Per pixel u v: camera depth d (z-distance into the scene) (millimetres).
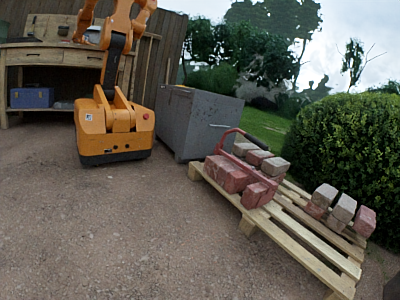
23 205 491
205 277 458
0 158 685
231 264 521
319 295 360
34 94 1196
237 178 766
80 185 760
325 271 374
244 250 593
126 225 610
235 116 1298
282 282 443
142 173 1027
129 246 519
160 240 581
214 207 846
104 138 894
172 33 2227
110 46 974
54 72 1622
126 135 988
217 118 1208
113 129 926
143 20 1027
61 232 469
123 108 1071
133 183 903
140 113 1062
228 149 1407
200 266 499
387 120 649
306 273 472
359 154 748
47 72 1568
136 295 353
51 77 1626
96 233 527
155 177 1016
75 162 947
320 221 814
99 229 549
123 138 981
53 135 1238
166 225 664
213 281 446
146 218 677
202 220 735
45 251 369
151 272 442
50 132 1280
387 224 524
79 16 909
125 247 510
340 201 605
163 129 1470
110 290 344
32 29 1147
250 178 833
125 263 449
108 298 318
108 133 905
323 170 1012
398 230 445
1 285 171
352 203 593
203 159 1401
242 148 1096
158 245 556
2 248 276
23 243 346
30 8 1050
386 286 253
